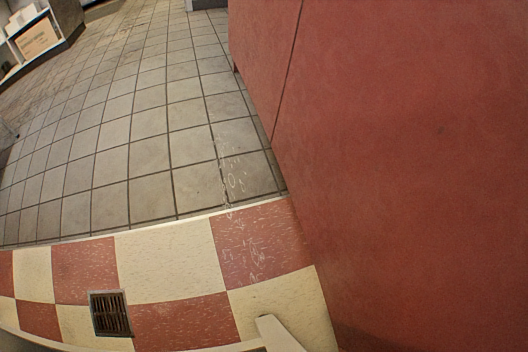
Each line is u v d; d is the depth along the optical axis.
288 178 0.451
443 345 0.078
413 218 0.139
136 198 0.576
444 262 0.102
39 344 0.169
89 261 0.474
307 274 0.496
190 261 0.504
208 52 0.943
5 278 0.367
